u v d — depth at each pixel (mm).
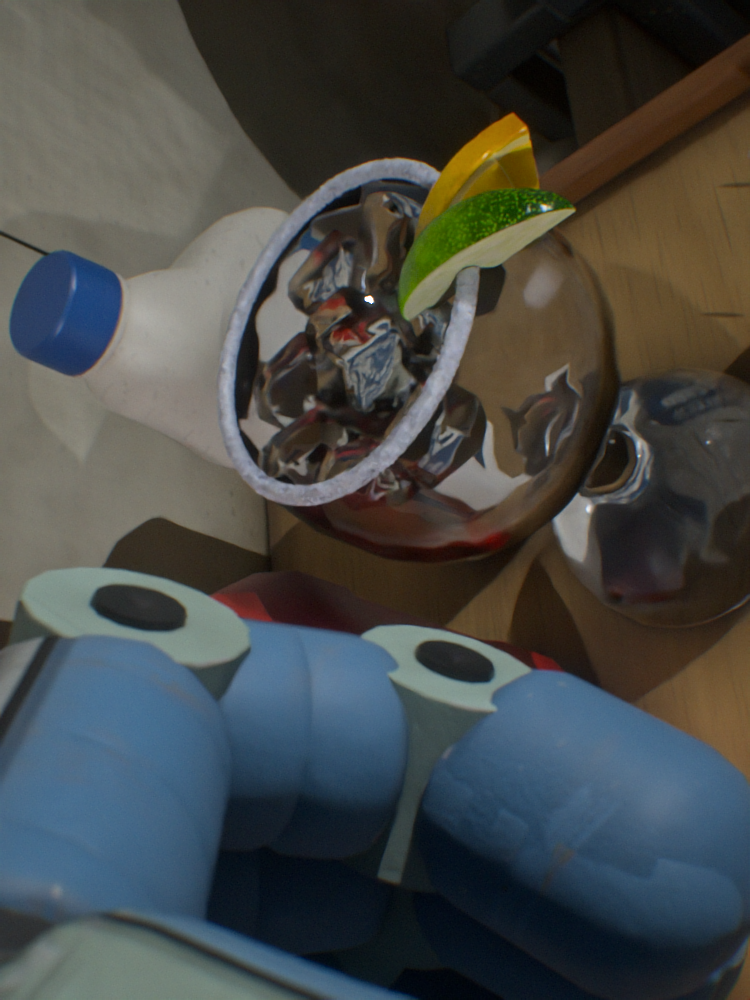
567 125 951
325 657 78
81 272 482
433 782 77
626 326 611
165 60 841
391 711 77
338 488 424
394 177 449
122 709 64
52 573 78
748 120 597
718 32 895
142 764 62
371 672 78
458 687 79
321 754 75
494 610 618
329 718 76
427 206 429
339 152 930
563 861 73
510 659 85
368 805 76
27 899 50
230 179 839
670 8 873
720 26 895
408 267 416
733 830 73
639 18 878
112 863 54
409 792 78
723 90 597
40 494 650
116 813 56
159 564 683
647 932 71
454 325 407
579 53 874
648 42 888
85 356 487
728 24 907
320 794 75
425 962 92
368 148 956
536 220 397
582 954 73
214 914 86
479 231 397
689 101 602
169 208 791
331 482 425
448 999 95
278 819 76
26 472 650
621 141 621
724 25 901
